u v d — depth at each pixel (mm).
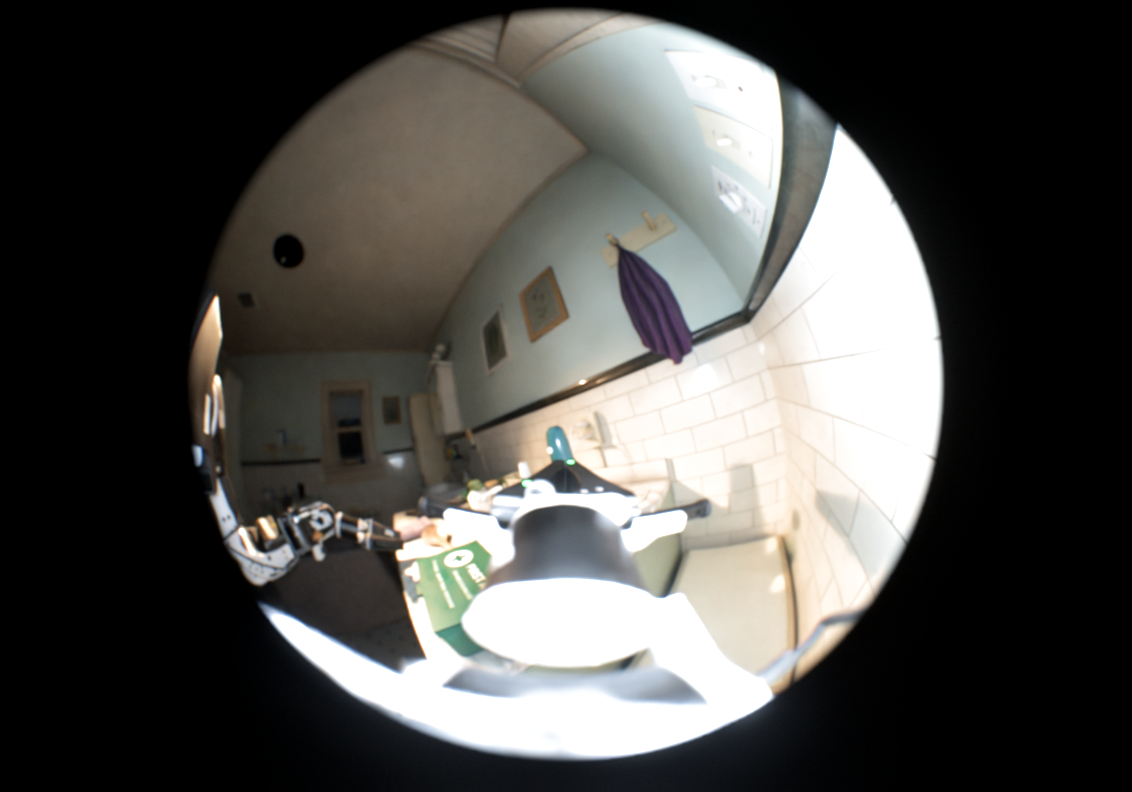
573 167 672
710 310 424
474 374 1252
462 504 685
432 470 1533
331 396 1136
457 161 479
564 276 742
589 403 675
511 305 972
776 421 306
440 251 1037
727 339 394
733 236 215
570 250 717
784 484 265
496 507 91
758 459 332
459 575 164
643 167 327
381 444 1476
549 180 769
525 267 902
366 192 339
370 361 1597
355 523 181
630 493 105
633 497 100
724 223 213
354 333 1254
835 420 85
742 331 364
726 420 401
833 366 82
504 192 790
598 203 611
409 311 1450
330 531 126
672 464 494
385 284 1027
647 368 545
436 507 87
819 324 92
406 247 855
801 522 138
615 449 615
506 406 1011
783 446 285
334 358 1216
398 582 438
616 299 607
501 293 1038
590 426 632
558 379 777
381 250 752
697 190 207
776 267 132
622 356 606
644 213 420
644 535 73
